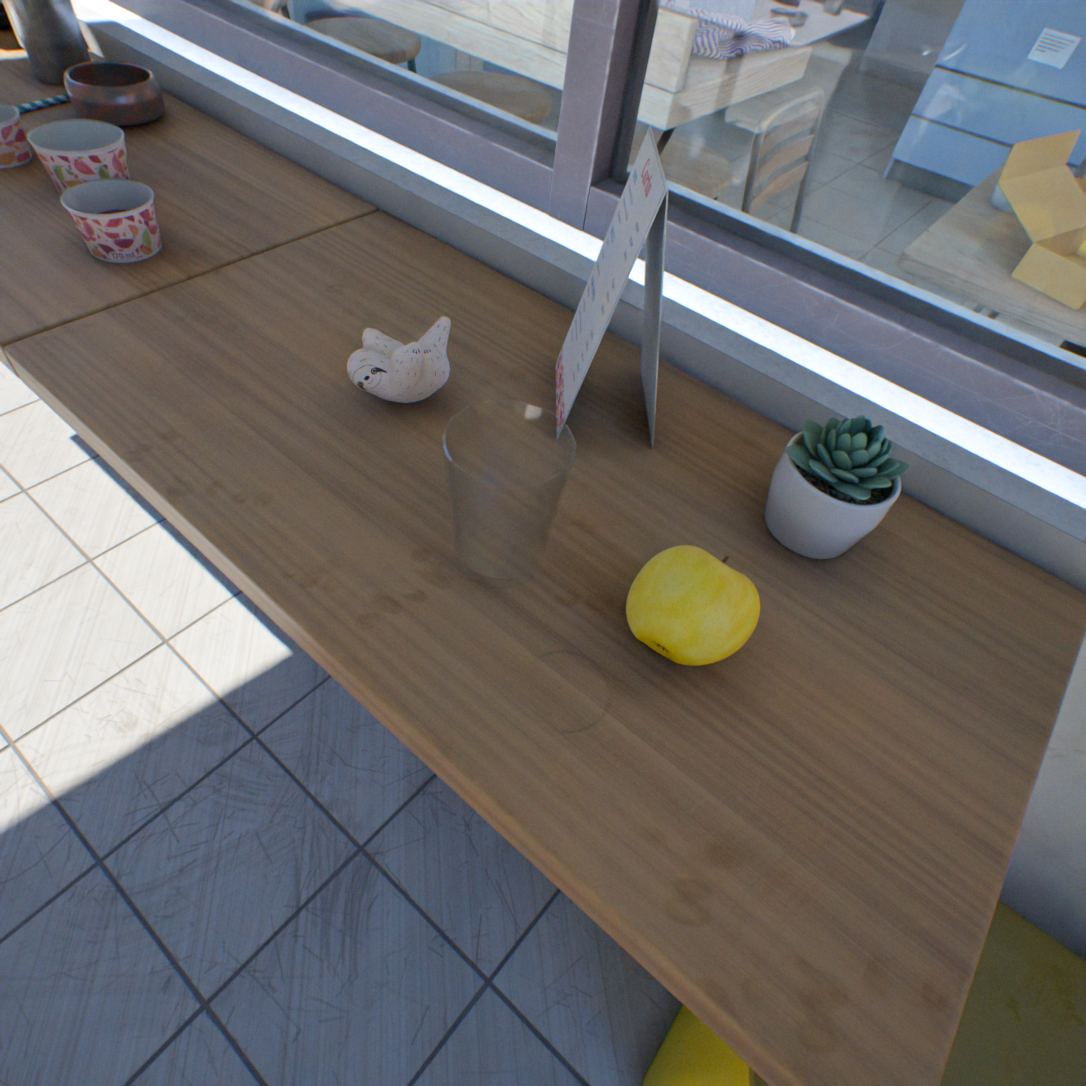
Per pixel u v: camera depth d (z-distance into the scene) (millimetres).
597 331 502
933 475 554
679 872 356
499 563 475
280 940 1099
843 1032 318
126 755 1261
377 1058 1017
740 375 620
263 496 491
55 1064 977
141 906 1109
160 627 1439
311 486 502
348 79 842
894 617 481
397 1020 1049
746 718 418
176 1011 1027
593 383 619
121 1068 981
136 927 1090
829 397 591
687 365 652
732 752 402
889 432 568
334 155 813
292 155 865
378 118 845
